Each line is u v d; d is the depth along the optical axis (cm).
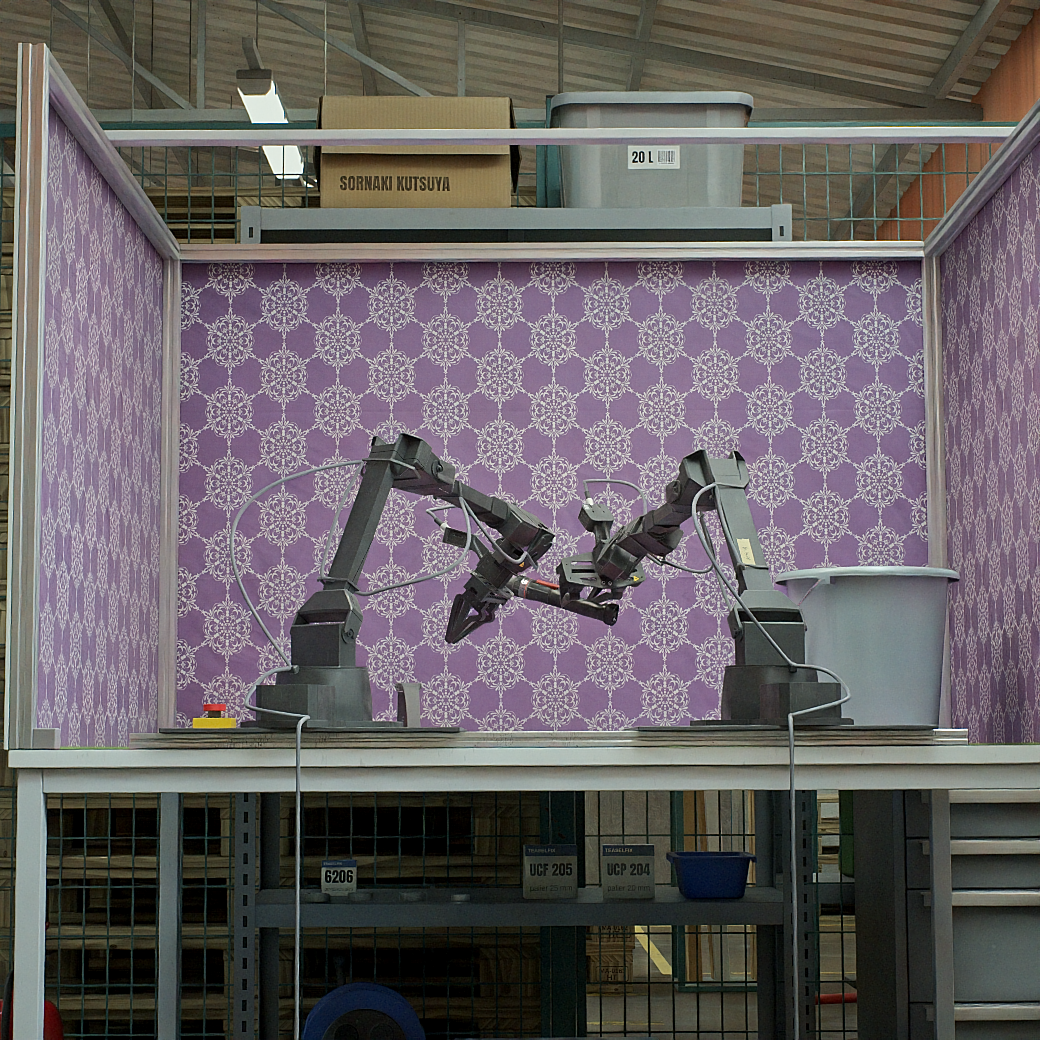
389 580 402.2
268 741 281.8
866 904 436.9
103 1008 453.5
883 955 417.6
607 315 407.4
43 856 281.0
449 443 404.8
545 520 403.4
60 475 312.9
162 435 401.9
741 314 407.4
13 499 283.5
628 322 407.2
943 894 392.2
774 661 297.0
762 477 404.3
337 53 1451.8
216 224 503.1
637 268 408.3
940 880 392.5
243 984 404.5
